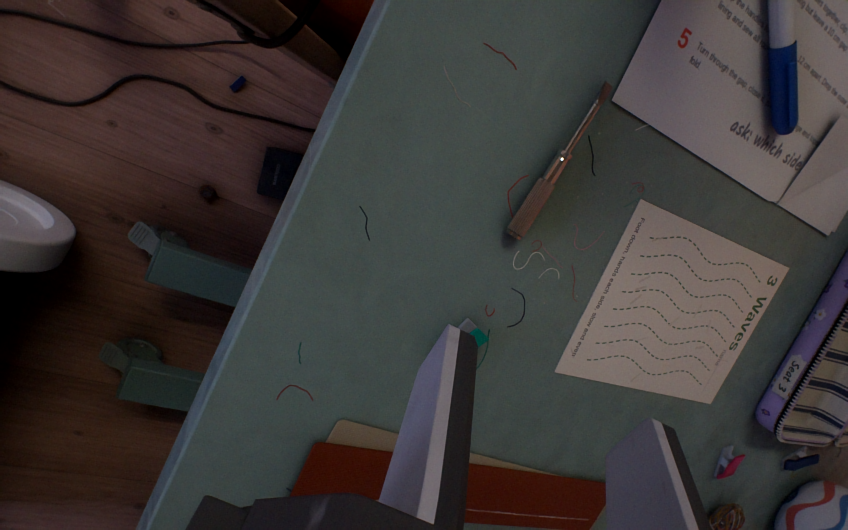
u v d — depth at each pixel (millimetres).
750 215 322
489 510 324
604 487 361
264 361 234
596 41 239
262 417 244
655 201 288
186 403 879
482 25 217
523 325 284
